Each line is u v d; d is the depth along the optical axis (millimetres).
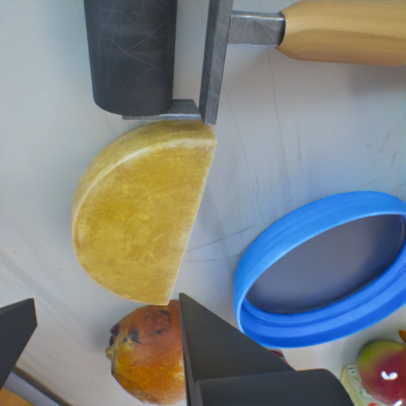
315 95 204
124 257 214
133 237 205
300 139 222
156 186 186
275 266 298
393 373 407
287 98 201
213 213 247
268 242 256
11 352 103
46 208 214
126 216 195
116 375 290
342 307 359
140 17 126
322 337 352
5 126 176
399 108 223
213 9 135
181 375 275
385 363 415
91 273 218
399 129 235
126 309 299
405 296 331
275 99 200
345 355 474
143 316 283
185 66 177
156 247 214
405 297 331
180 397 286
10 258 234
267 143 218
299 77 194
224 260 284
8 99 168
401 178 267
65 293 268
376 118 224
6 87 165
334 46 150
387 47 157
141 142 176
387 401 414
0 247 226
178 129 180
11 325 103
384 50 158
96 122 185
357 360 448
